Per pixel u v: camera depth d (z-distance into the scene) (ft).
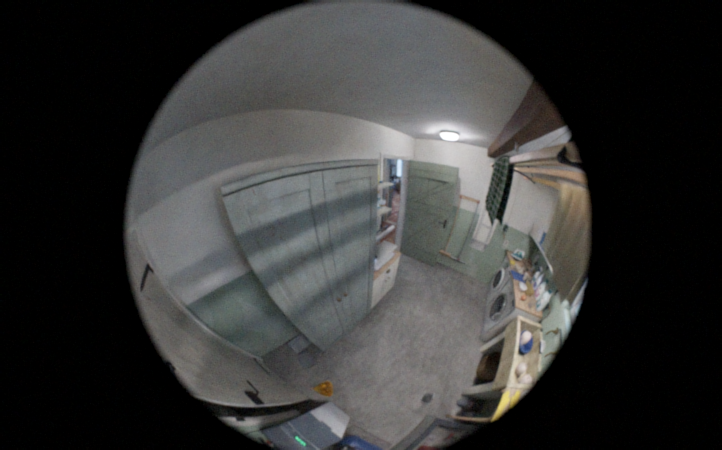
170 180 0.746
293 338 4.633
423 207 7.497
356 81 1.381
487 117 1.442
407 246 9.353
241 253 2.537
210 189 1.616
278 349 3.979
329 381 3.064
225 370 0.855
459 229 7.049
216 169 1.583
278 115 2.057
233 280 2.451
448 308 5.621
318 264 2.563
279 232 1.785
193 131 0.789
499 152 2.591
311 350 4.246
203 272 1.761
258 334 3.253
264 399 0.861
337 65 0.907
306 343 4.507
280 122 2.181
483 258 6.261
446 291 6.619
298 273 2.255
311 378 3.084
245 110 1.413
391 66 0.907
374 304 6.097
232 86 0.572
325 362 3.818
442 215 6.851
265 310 3.376
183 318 0.833
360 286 4.153
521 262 3.747
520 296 2.354
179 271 1.182
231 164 1.802
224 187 1.013
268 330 3.576
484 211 5.392
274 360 3.445
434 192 6.689
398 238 9.872
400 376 3.152
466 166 5.431
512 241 4.535
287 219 1.822
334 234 2.615
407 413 1.560
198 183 1.352
